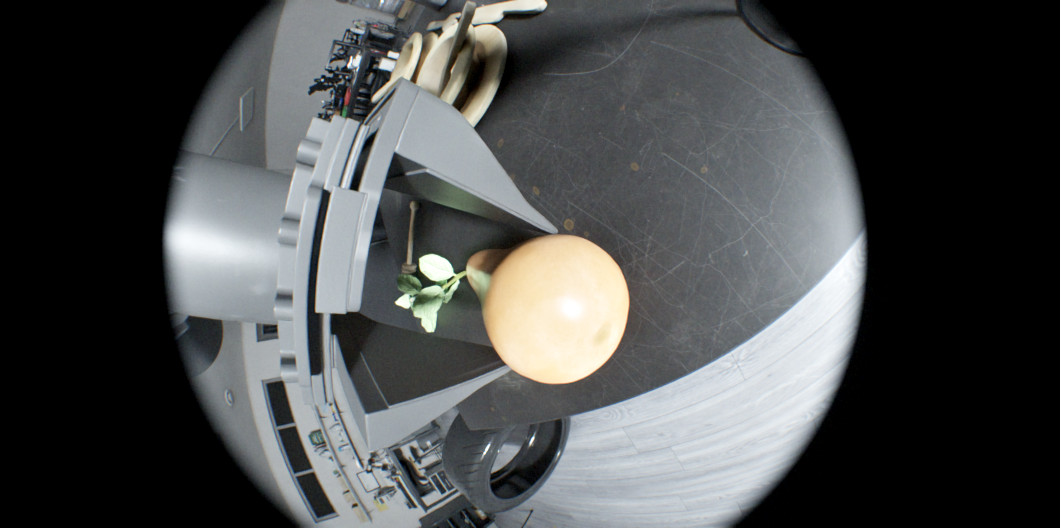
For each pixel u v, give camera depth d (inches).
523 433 49.91
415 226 11.16
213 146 40.39
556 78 4.87
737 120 2.41
